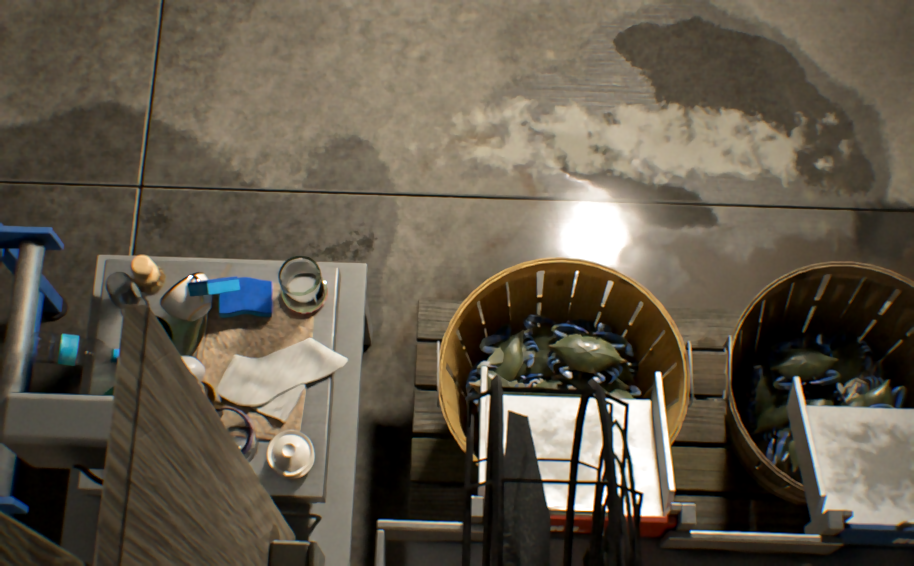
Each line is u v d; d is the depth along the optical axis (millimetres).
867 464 2322
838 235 3296
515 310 2804
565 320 2867
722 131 3388
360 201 3331
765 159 3364
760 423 2768
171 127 3396
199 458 1167
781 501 2813
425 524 2119
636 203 3340
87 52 3463
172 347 1047
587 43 3467
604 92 3423
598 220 3314
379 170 3357
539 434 2363
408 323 3232
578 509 2057
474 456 2540
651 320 2687
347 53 3460
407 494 3102
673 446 3136
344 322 2813
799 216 3315
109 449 935
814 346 2758
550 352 2710
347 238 3301
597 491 1340
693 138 3382
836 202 3327
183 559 1114
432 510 2809
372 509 3092
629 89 3426
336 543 2669
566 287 2751
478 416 2853
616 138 3383
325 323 2705
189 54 3461
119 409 944
